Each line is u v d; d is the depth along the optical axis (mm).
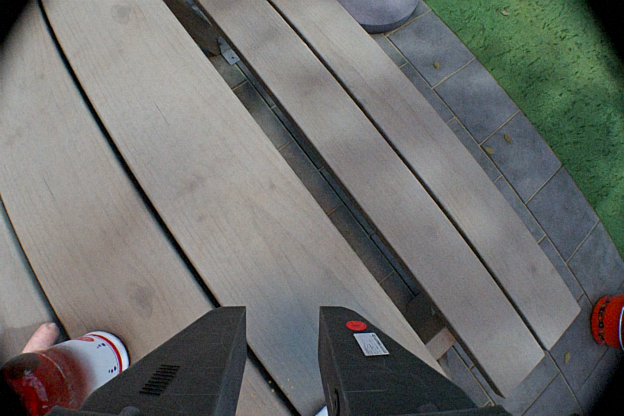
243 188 316
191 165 317
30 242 289
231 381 91
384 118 673
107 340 259
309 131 654
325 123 660
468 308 610
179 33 345
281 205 316
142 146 317
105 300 286
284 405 286
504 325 608
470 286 618
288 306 298
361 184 641
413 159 660
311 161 1117
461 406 71
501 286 630
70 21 339
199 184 314
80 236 295
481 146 1177
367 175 646
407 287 1059
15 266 283
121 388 73
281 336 293
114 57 334
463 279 620
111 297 287
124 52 336
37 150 307
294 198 318
